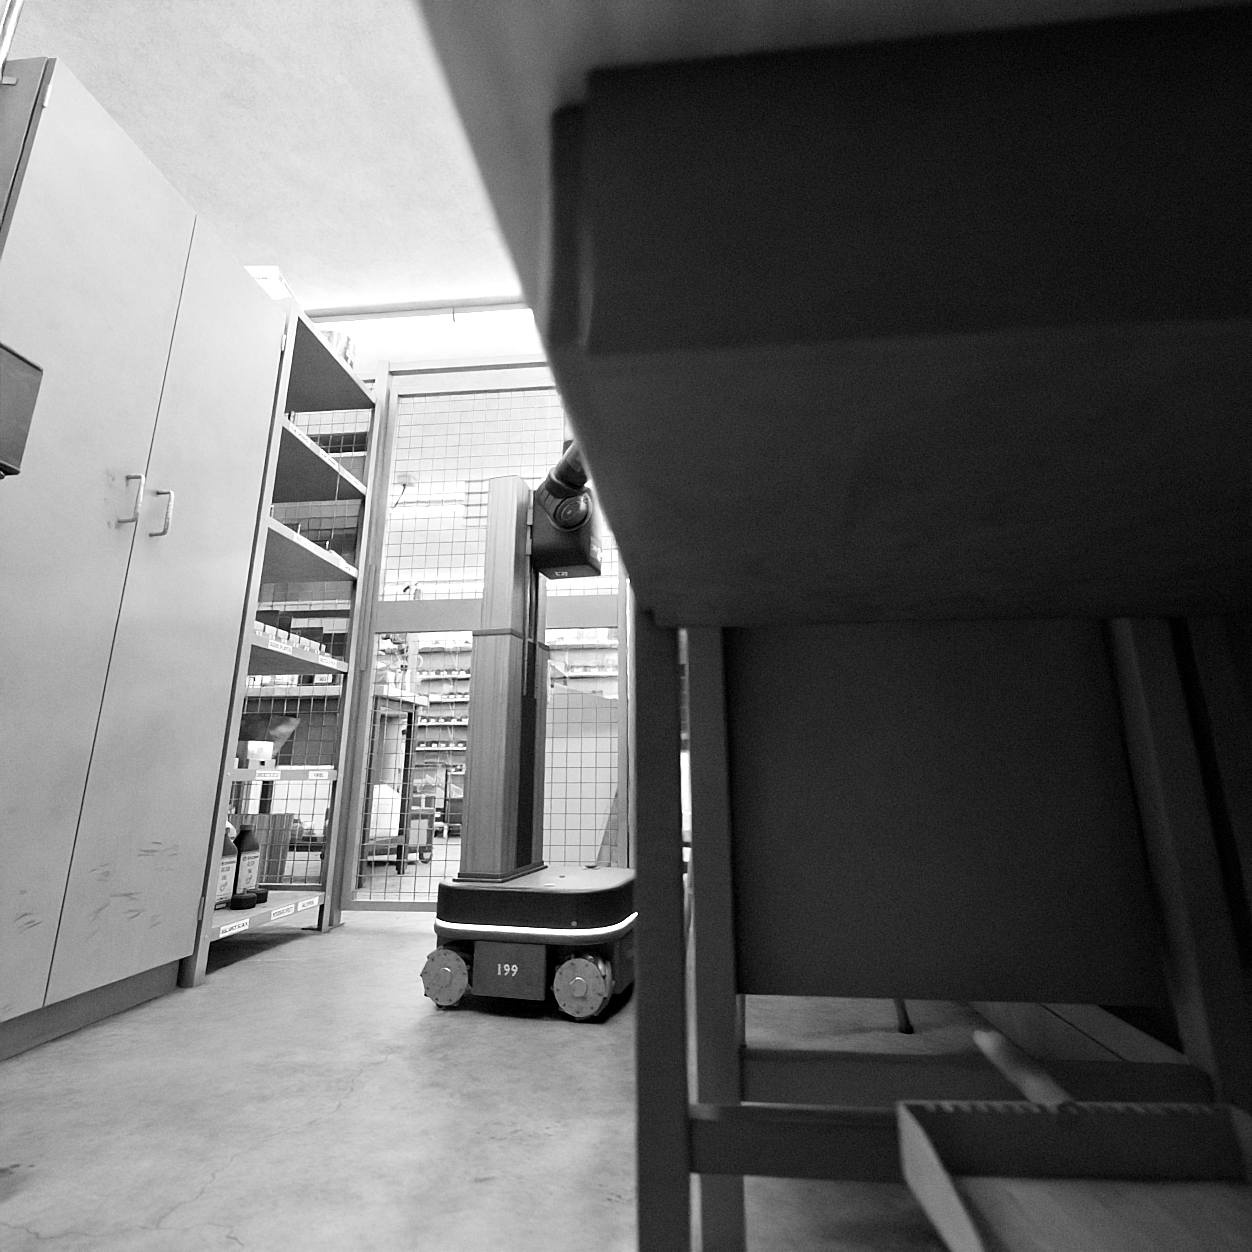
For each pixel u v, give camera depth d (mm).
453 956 1446
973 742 800
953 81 258
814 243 246
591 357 243
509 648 1652
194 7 2323
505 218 351
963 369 250
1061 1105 504
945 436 299
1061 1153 499
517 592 1728
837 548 446
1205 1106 505
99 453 1374
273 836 2904
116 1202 786
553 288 266
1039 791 780
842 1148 568
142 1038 1281
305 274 3563
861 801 796
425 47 2456
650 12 257
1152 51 253
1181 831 717
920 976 745
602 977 1362
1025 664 817
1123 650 784
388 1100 1031
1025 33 260
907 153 251
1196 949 689
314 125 2748
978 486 351
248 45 2445
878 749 808
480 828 1558
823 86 263
